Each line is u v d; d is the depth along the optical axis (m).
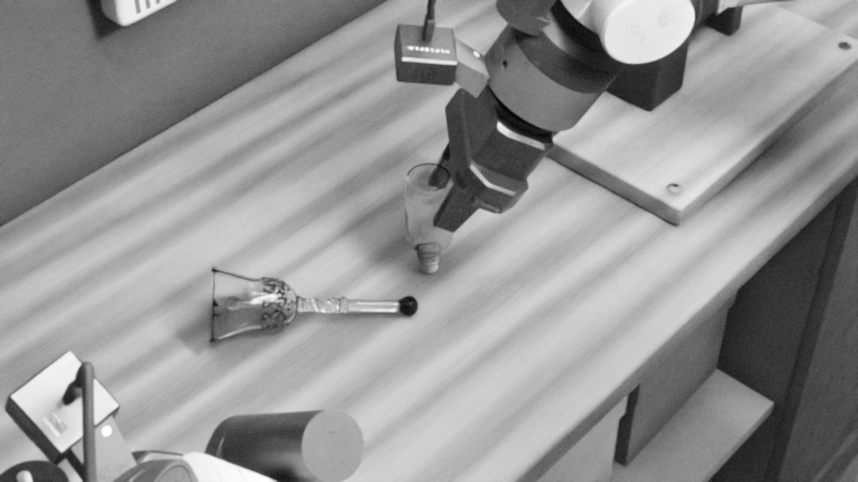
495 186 1.005
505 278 1.133
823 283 1.446
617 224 1.183
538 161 1.014
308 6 1.363
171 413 1.024
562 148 1.232
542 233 1.175
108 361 1.064
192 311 1.105
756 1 0.947
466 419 1.019
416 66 0.960
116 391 1.041
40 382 0.697
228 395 1.037
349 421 0.627
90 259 1.151
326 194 1.214
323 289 1.124
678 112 1.268
